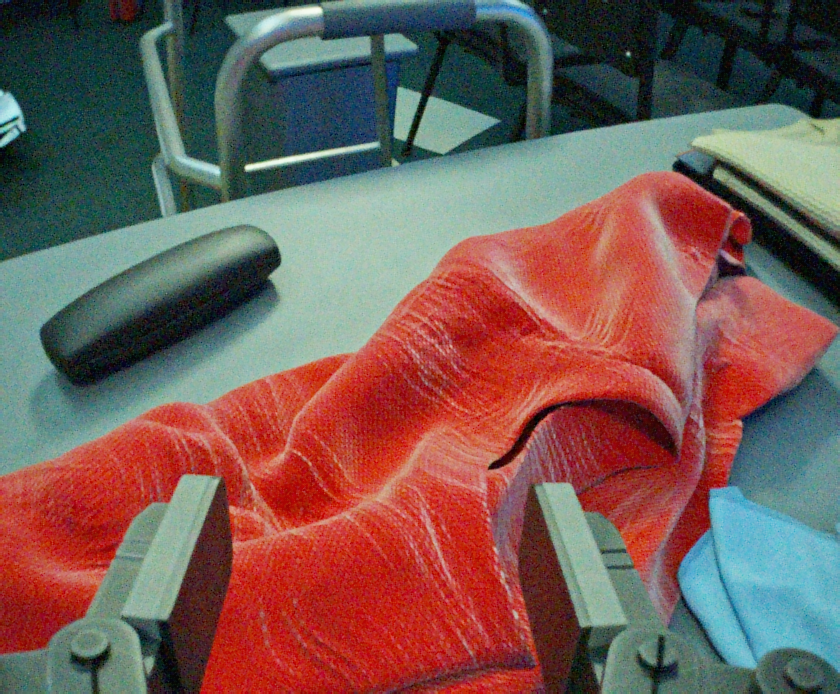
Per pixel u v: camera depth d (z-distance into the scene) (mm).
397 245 483
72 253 459
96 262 453
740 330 388
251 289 425
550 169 578
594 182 567
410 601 228
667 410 301
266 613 223
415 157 2086
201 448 280
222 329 411
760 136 535
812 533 320
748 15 2101
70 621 205
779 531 315
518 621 228
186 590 90
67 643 74
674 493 300
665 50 2341
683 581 292
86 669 71
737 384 362
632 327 326
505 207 528
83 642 73
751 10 2107
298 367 360
